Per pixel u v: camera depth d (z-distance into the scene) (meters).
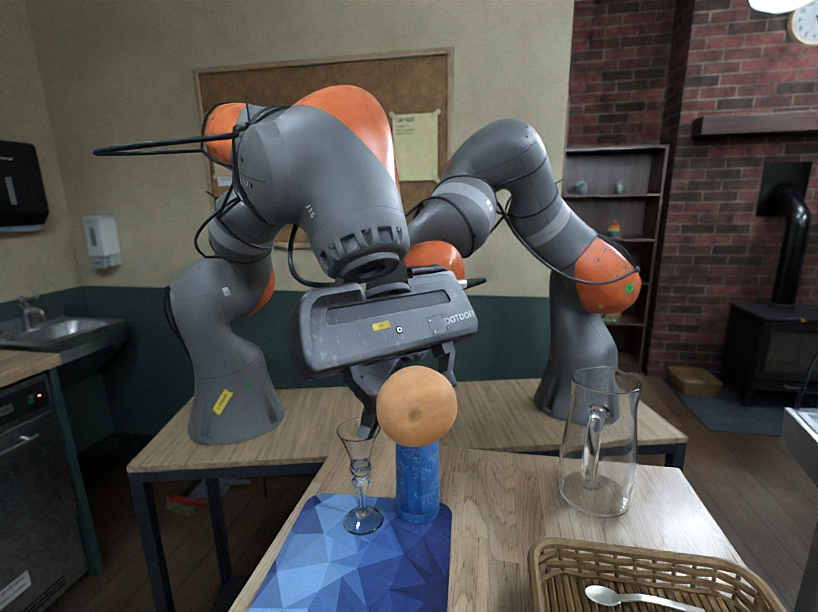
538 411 1.174
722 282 3.146
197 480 2.226
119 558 1.748
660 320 3.293
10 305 1.874
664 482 0.752
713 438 2.536
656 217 3.185
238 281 1.008
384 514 0.684
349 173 0.407
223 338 1.016
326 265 0.429
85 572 1.643
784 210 2.812
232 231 0.858
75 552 1.600
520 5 1.539
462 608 0.527
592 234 1.001
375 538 0.636
